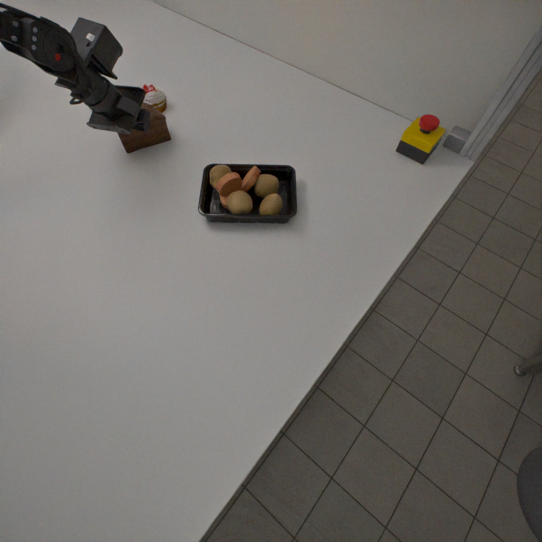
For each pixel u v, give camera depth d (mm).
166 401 494
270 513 1043
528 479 1036
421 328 1344
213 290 585
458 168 737
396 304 1396
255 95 865
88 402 493
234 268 607
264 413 486
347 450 1128
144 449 463
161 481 444
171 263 612
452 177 723
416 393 1220
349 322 556
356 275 601
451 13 627
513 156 1843
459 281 1451
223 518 1035
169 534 416
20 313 562
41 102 846
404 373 1255
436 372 1257
